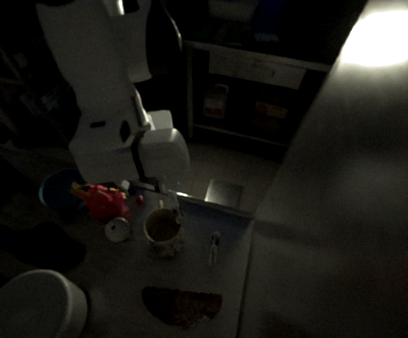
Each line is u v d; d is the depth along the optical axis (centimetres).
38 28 180.3
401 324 10.2
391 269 11.6
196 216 60.0
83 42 24.9
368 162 15.9
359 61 21.4
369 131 16.8
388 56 16.8
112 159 37.5
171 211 50.4
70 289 39.2
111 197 54.3
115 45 27.5
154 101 228.6
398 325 10.3
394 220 12.2
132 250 53.8
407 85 13.9
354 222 15.8
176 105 225.9
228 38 125.2
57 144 187.7
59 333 34.6
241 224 59.1
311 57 118.4
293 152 38.1
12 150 70.6
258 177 174.9
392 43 16.7
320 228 20.8
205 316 45.1
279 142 168.1
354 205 16.3
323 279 18.0
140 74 37.1
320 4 399.4
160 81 251.4
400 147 13.2
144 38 32.7
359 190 16.2
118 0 61.1
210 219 59.6
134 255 53.1
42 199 55.6
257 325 33.0
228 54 124.4
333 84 26.9
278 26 142.6
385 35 17.9
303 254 23.1
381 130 15.4
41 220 57.4
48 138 191.5
